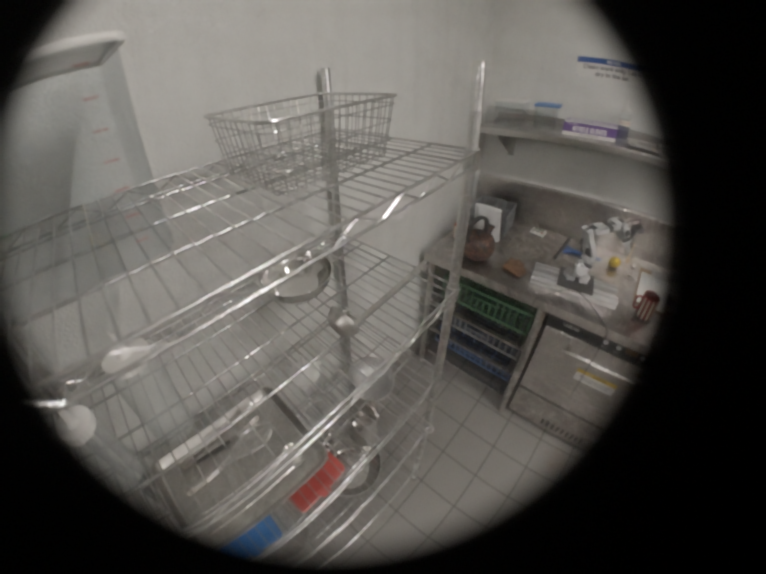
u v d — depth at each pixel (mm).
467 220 665
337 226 368
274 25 709
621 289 1165
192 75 623
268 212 421
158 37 553
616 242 1385
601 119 1290
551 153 1532
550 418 1396
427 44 1139
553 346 1264
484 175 1826
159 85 585
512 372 1481
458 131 1523
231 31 646
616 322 1020
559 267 1355
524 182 1682
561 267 1284
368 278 1351
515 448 1426
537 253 1471
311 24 776
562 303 1157
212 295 276
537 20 1324
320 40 811
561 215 1563
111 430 714
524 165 1666
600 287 1157
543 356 1319
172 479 696
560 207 1553
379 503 1297
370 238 1267
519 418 1569
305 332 1158
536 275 1268
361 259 1268
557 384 1304
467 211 653
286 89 789
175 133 637
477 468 1376
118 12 489
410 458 1474
